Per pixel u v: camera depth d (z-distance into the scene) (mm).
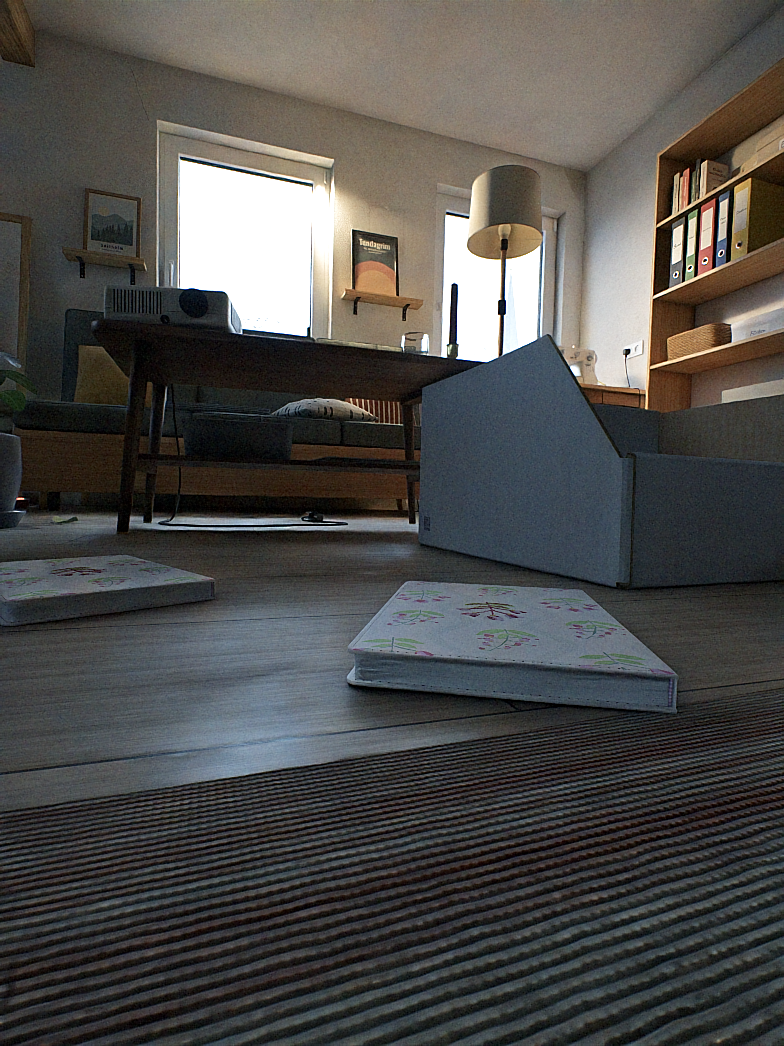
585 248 3683
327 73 2864
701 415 1103
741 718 219
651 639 351
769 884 120
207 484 2164
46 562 517
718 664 300
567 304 3683
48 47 2660
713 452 1078
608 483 550
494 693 239
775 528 615
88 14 2541
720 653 322
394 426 2401
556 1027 87
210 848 130
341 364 1228
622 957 100
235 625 362
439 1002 91
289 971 96
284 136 3037
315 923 107
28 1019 86
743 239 2240
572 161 3561
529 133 3297
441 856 127
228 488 2191
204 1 2459
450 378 882
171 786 163
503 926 107
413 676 247
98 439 2033
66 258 2708
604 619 325
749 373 2508
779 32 2413
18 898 112
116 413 2042
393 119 3202
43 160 2680
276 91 3001
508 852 129
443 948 101
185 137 2967
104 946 100
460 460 847
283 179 3157
